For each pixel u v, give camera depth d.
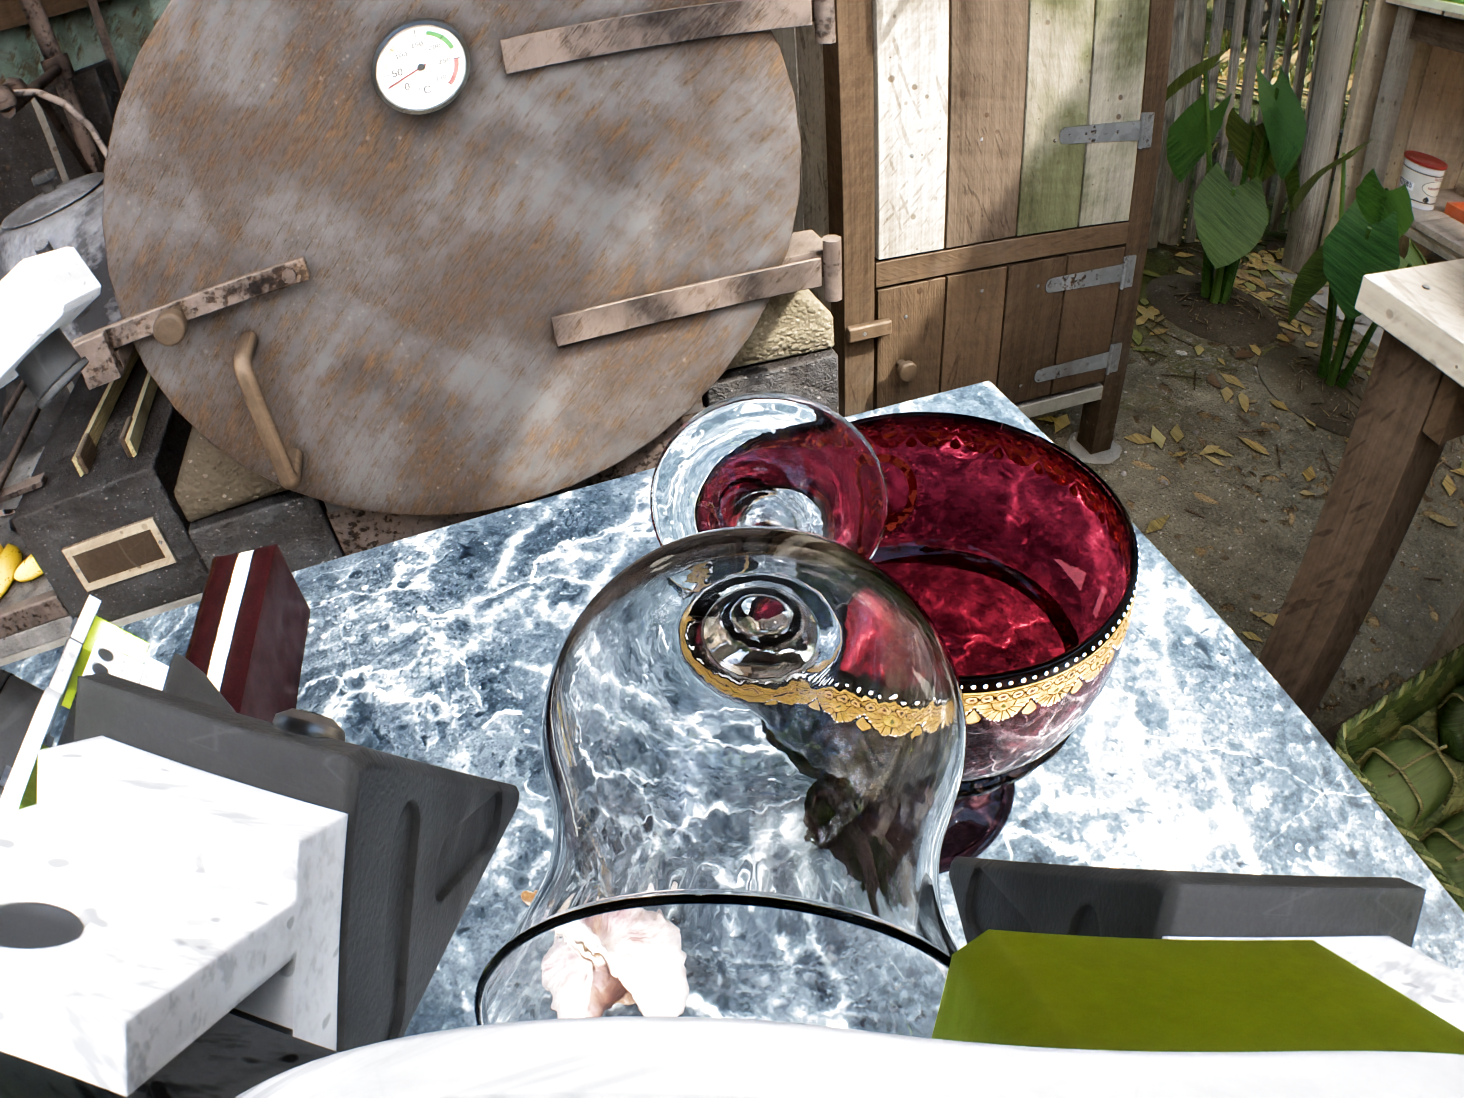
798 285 0.850
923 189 1.264
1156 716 0.395
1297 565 1.488
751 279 0.830
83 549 0.950
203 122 0.579
